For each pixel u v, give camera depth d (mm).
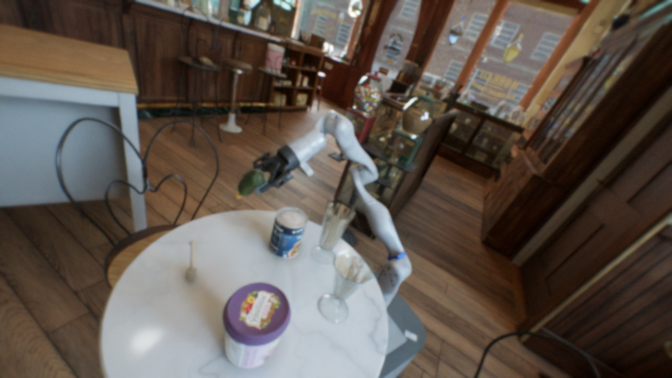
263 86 3861
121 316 467
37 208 1440
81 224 1442
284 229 651
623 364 1477
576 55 4498
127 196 1464
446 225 2834
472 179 4691
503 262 2551
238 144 2896
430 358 1426
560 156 2210
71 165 1247
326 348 535
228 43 3079
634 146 1905
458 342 1575
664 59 1775
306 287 647
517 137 5275
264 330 414
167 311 498
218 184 2153
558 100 3191
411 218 2716
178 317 495
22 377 883
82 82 882
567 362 1610
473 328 1708
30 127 1095
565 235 2143
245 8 5733
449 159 5270
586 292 1455
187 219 1721
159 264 574
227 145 2792
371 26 5388
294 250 702
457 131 5750
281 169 716
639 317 1372
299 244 706
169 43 2571
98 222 1487
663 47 1761
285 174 695
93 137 1233
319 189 2618
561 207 2262
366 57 5628
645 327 1373
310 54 4652
